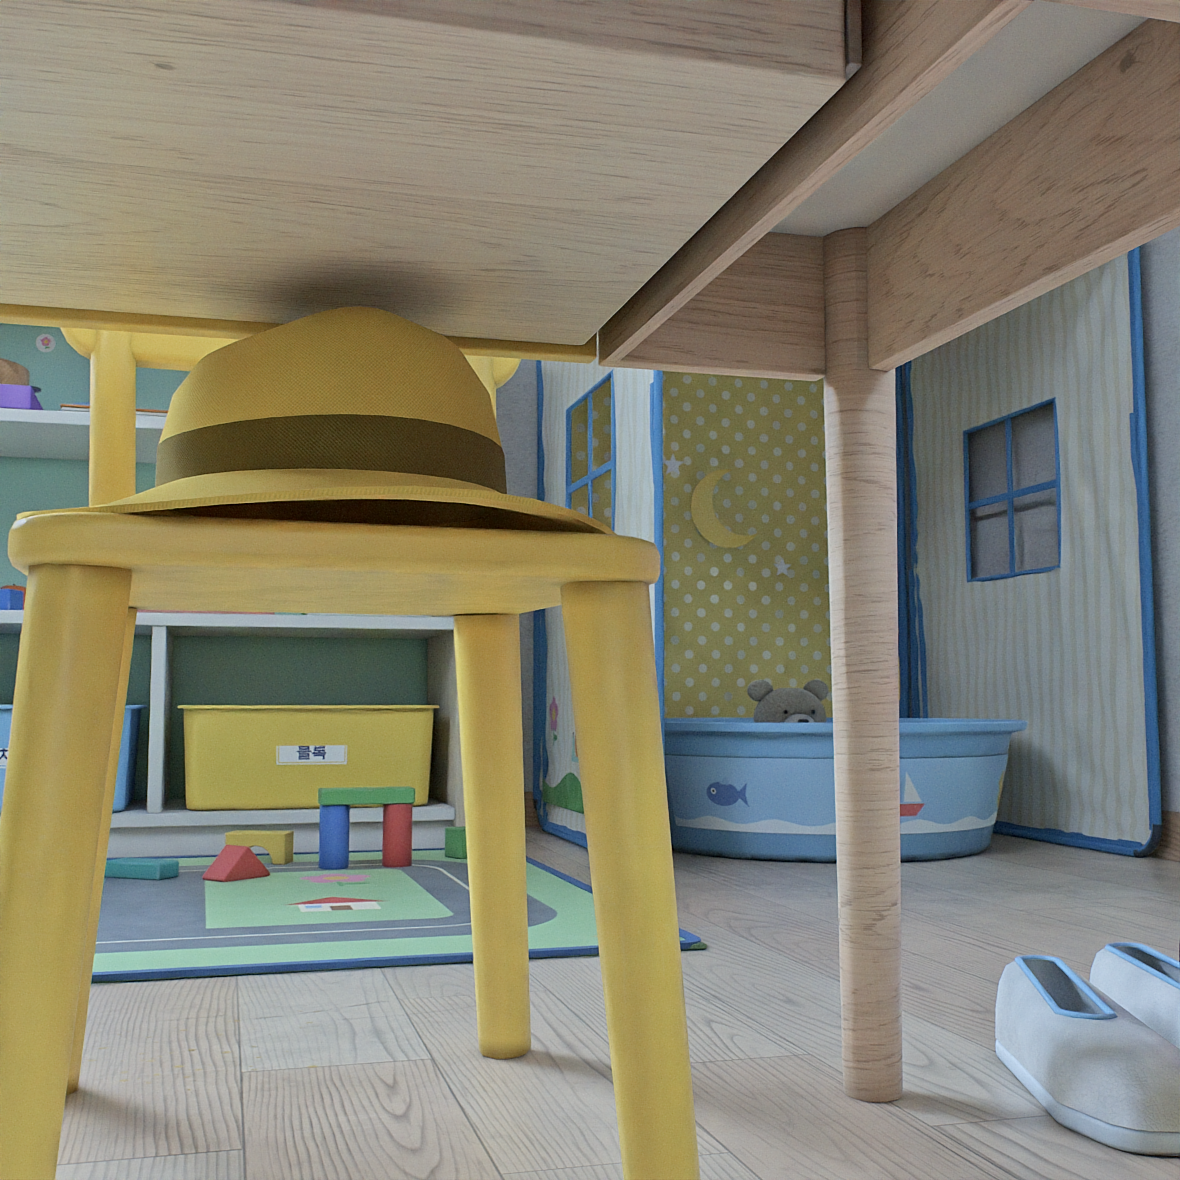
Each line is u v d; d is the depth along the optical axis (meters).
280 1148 0.635
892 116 0.421
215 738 1.879
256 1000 0.951
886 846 0.720
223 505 0.693
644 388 1.739
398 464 0.562
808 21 0.413
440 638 2.110
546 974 1.042
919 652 2.421
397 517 0.719
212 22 0.378
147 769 2.108
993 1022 0.885
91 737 0.503
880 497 0.735
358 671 2.208
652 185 0.498
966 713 2.259
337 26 0.381
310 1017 0.900
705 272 0.574
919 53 0.394
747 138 0.456
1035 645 2.072
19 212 0.525
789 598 2.419
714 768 1.802
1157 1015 0.771
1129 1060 0.653
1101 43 0.539
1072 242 0.562
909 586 2.447
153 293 0.629
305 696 2.182
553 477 2.187
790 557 2.427
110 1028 0.869
